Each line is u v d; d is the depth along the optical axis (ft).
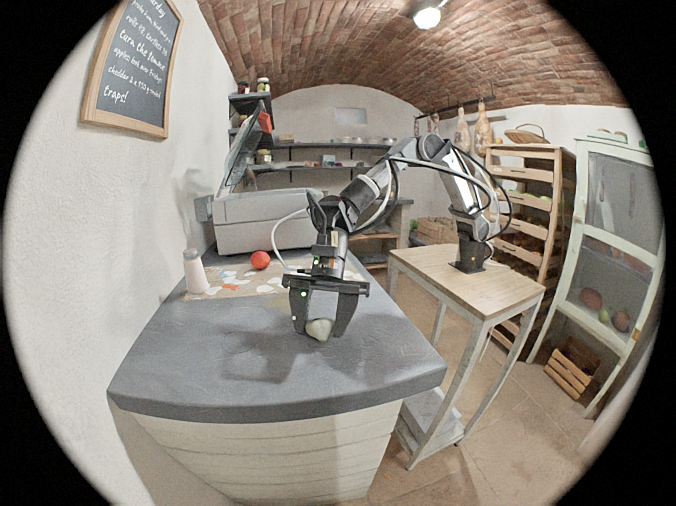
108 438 0.496
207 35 1.921
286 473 1.215
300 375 0.995
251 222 2.409
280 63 4.556
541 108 3.584
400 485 2.099
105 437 0.478
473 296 1.564
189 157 2.238
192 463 1.035
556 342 4.029
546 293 4.384
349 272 2.094
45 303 0.390
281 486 1.324
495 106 5.108
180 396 0.788
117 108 0.790
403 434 2.584
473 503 1.442
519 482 1.410
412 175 9.246
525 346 4.369
